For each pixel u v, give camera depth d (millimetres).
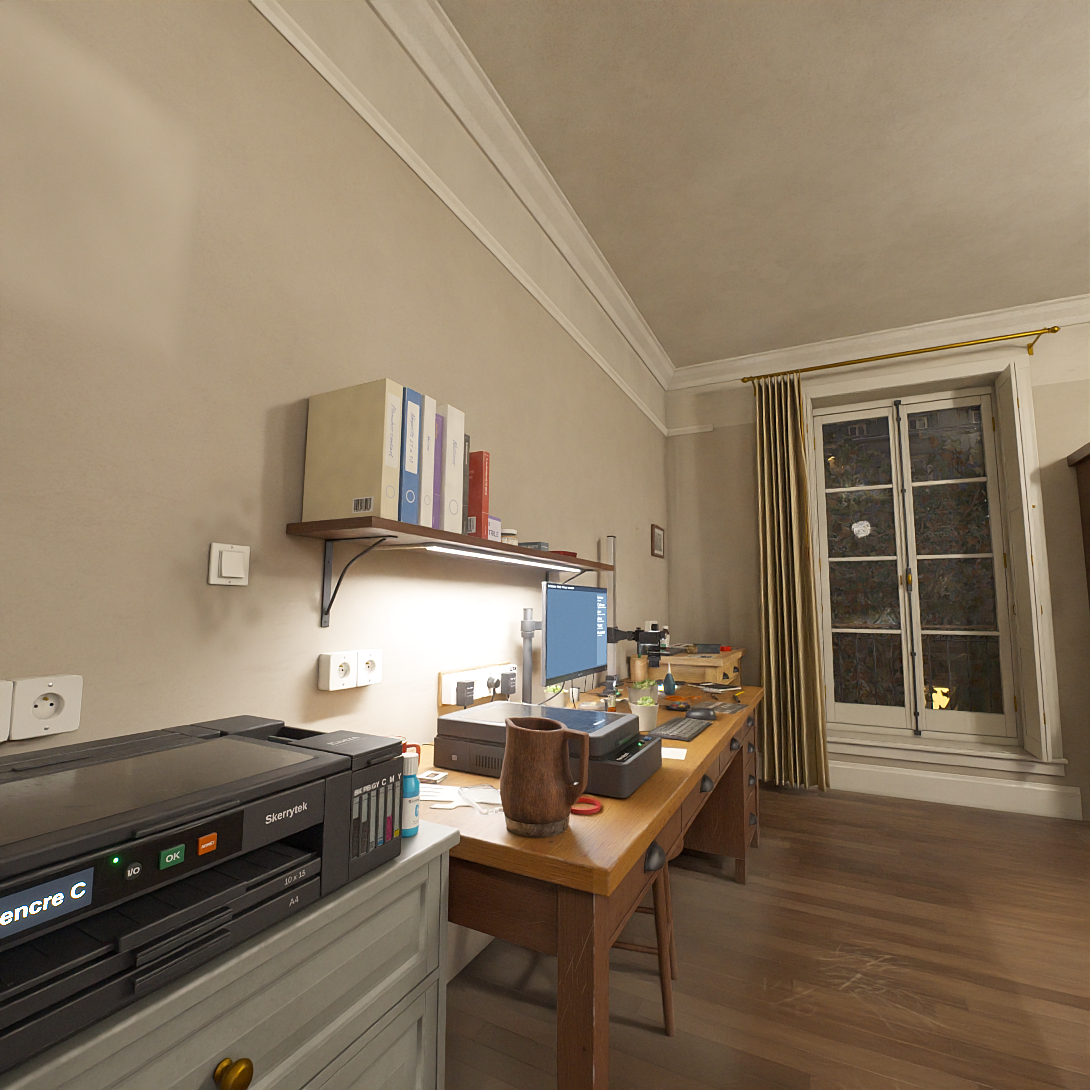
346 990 702
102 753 708
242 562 1104
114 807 519
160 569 978
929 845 2617
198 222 1062
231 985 568
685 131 2054
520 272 2199
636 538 3451
